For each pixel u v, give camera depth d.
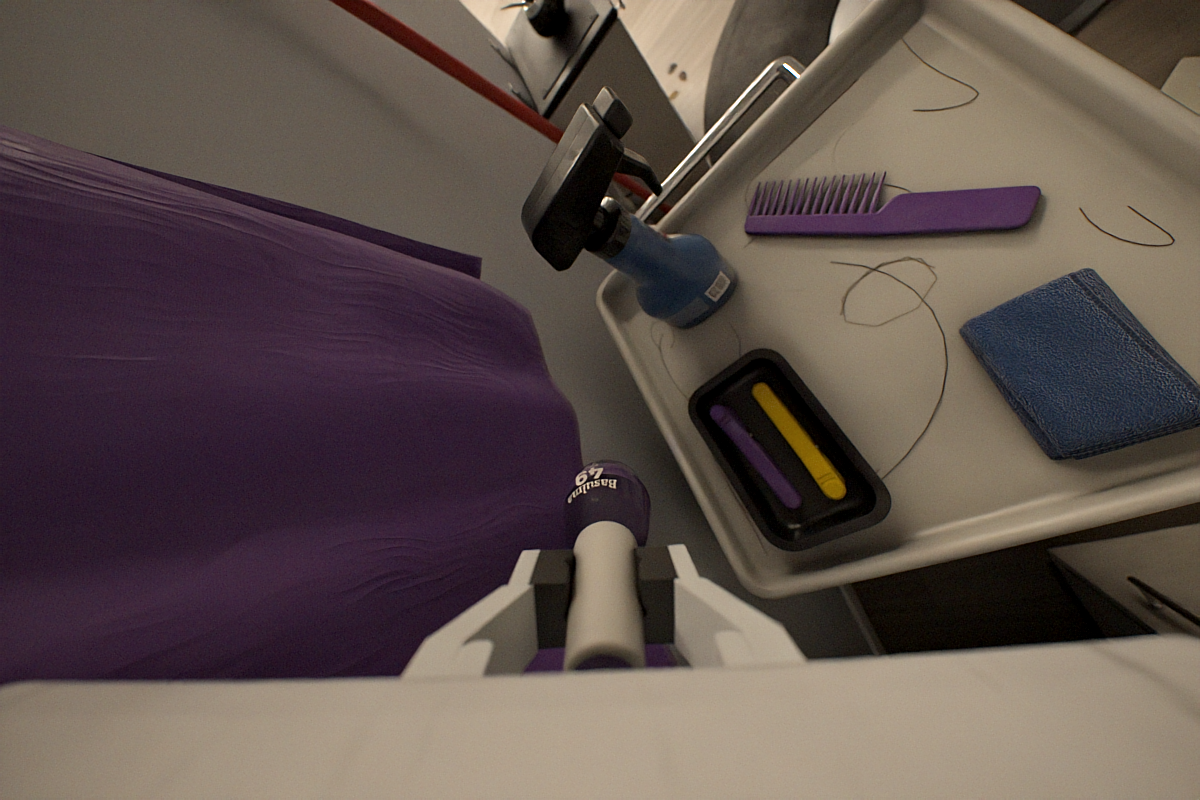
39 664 0.072
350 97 0.357
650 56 1.323
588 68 0.751
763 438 0.315
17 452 0.085
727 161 0.317
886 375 0.262
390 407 0.156
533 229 0.182
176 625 0.090
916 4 0.246
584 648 0.065
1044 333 0.196
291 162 0.268
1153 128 0.174
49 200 0.100
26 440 0.086
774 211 0.307
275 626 0.104
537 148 0.731
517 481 0.204
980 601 0.760
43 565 0.086
